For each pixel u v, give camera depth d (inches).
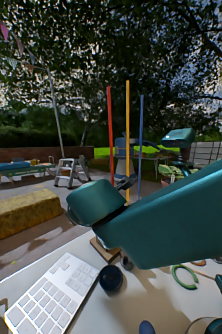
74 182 108.71
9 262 34.33
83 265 11.92
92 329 7.99
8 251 37.98
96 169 165.78
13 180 119.98
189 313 8.63
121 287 10.30
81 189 3.72
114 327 8.05
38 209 49.19
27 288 10.39
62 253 13.71
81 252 13.78
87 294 9.80
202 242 2.34
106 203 3.56
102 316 8.58
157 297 9.58
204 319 7.38
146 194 78.95
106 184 4.08
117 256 13.19
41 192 59.59
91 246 14.57
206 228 2.29
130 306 9.08
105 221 3.47
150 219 2.80
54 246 39.48
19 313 8.58
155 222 2.75
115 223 3.27
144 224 2.88
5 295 9.93
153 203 2.76
